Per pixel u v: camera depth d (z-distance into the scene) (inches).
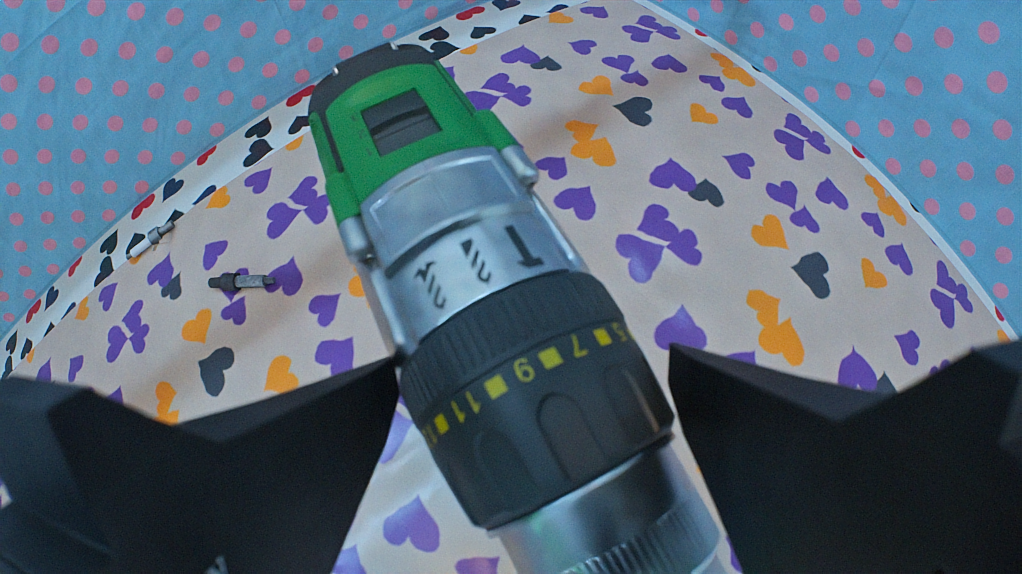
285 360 12.94
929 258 12.34
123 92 13.11
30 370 13.72
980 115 8.77
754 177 14.43
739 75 17.15
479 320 3.36
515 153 4.24
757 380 2.44
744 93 16.58
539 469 2.93
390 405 3.88
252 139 17.97
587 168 15.13
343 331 13.22
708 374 2.96
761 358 11.61
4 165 10.62
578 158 15.37
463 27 20.12
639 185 14.64
